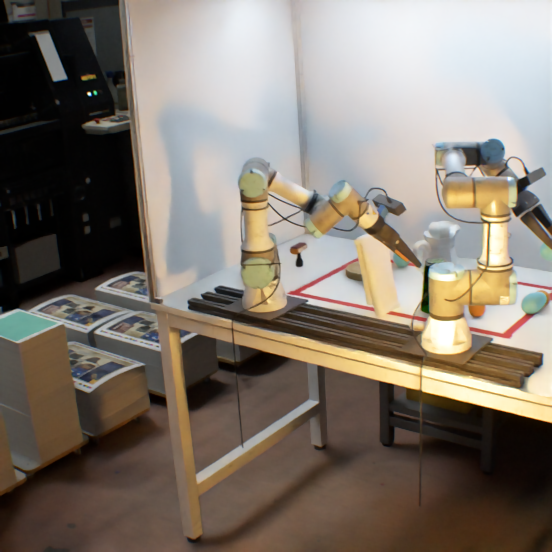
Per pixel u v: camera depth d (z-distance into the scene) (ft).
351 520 10.429
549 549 9.531
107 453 12.244
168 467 11.824
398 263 9.764
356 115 10.360
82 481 11.565
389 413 11.830
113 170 19.578
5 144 17.238
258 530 10.354
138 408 12.797
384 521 10.358
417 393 11.721
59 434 11.737
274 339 8.368
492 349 7.482
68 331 14.315
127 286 15.818
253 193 7.800
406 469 11.419
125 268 19.894
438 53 9.481
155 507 10.921
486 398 7.170
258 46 10.019
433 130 9.805
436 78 9.589
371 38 9.928
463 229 9.942
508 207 7.033
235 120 9.910
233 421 12.955
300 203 8.214
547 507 10.313
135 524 10.582
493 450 11.041
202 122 9.496
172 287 9.523
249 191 7.796
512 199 6.967
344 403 13.277
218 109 9.662
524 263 9.594
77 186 18.670
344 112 10.449
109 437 12.676
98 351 13.263
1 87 18.176
